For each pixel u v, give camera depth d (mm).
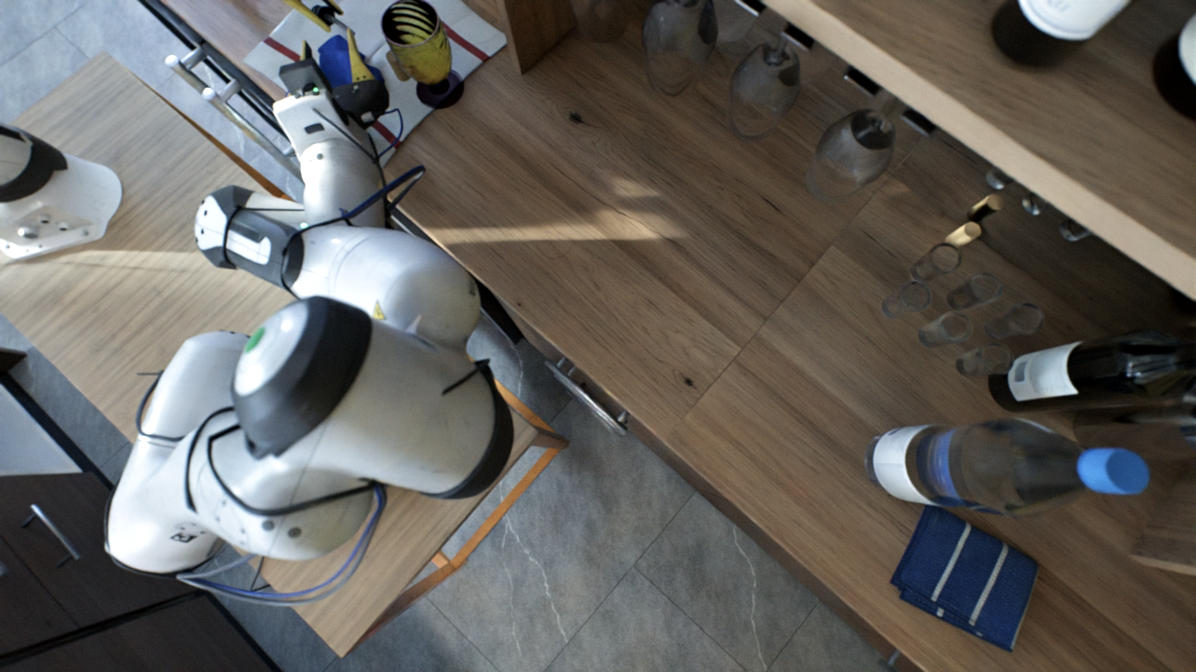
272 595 521
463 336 472
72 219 972
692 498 1567
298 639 1496
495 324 1366
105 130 1051
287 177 1799
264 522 381
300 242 511
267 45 855
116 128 1052
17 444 1501
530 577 1525
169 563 537
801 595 1508
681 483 1576
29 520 1215
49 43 1916
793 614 1498
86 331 965
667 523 1553
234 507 392
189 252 995
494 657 1481
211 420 488
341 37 848
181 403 546
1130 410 636
